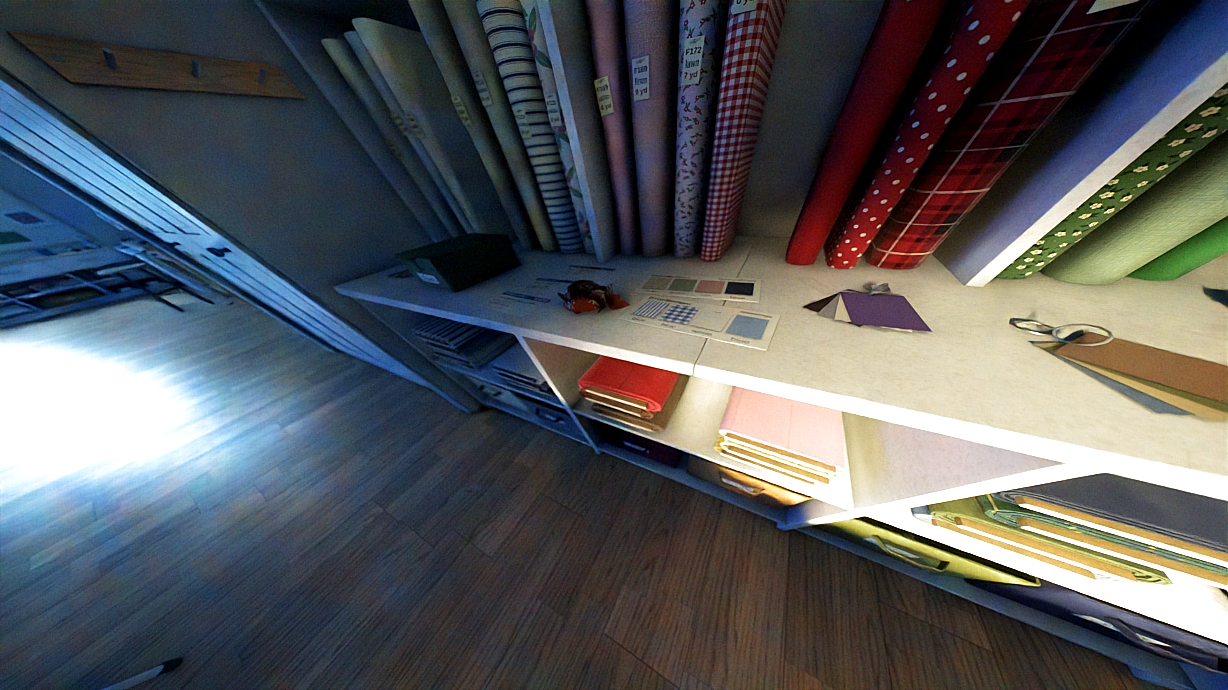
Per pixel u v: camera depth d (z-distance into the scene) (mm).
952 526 405
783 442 456
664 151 468
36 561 918
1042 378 242
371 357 1451
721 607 661
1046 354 264
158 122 465
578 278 568
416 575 777
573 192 588
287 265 639
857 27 404
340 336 1311
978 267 371
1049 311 319
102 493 1120
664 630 639
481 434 1174
